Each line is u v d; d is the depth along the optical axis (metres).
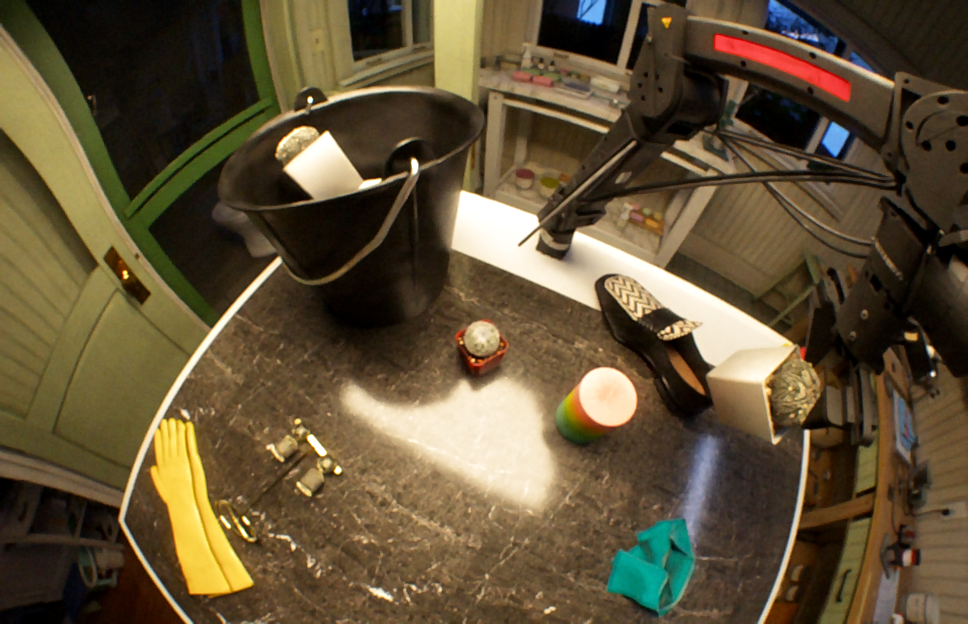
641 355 0.457
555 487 0.353
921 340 0.061
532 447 0.378
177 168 0.651
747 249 1.654
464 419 0.392
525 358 0.443
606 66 1.301
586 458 0.373
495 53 1.474
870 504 0.342
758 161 1.211
